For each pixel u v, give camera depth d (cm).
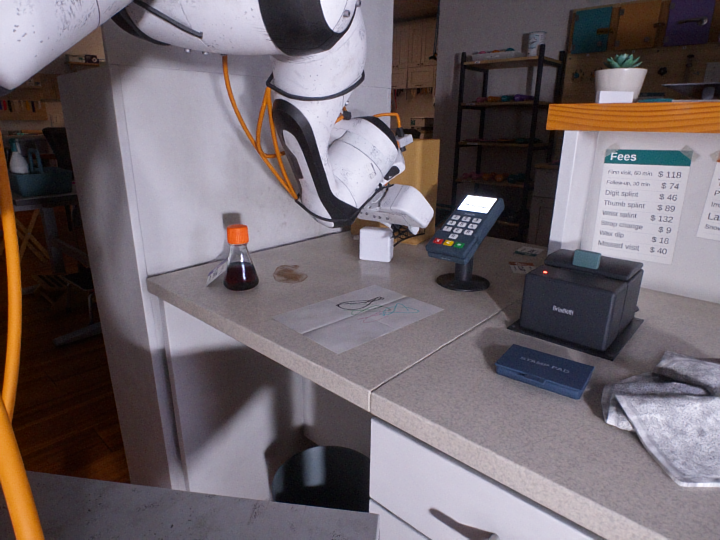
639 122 74.4
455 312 76.3
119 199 92.2
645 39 253.4
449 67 355.7
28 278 319.5
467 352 62.9
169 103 91.2
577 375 54.2
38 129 617.1
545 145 306.7
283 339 66.5
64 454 149.7
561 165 82.4
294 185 119.4
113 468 143.9
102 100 87.0
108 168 92.5
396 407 51.2
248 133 62.7
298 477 110.9
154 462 116.3
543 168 290.5
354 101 128.6
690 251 81.9
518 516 43.1
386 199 83.9
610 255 91.2
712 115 67.9
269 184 113.5
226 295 83.3
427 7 812.9
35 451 150.8
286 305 78.9
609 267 66.1
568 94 290.6
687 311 77.0
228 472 116.8
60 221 505.3
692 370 51.1
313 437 132.0
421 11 843.1
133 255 93.8
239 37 33.4
